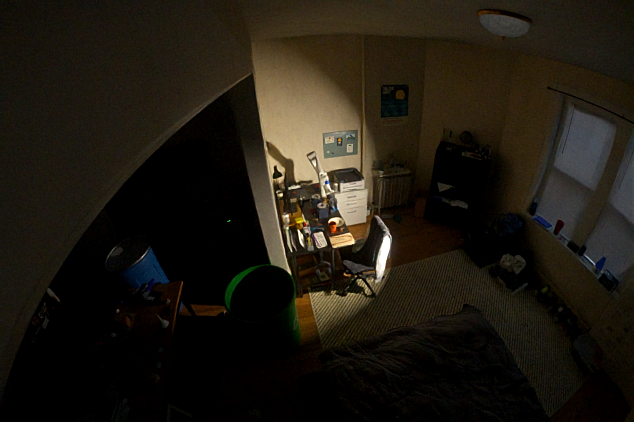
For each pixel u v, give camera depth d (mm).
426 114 3410
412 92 3210
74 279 2440
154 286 2127
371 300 2789
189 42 142
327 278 2985
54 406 1248
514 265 2694
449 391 1354
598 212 1716
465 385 1359
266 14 1162
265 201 1957
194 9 149
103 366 1146
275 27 1679
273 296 2480
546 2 436
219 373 2147
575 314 2021
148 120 86
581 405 1274
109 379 1158
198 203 3498
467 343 1583
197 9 159
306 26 1801
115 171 62
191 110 148
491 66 2475
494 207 3406
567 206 2164
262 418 1805
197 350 2173
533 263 2753
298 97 2968
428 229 3720
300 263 3301
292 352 2320
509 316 2349
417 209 3910
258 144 1676
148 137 86
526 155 2580
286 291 2340
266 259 3440
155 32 86
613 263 1558
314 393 1807
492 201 3427
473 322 1702
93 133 50
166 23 97
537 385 1636
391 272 3091
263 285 2372
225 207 3237
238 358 2287
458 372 1438
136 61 72
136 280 2125
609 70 899
